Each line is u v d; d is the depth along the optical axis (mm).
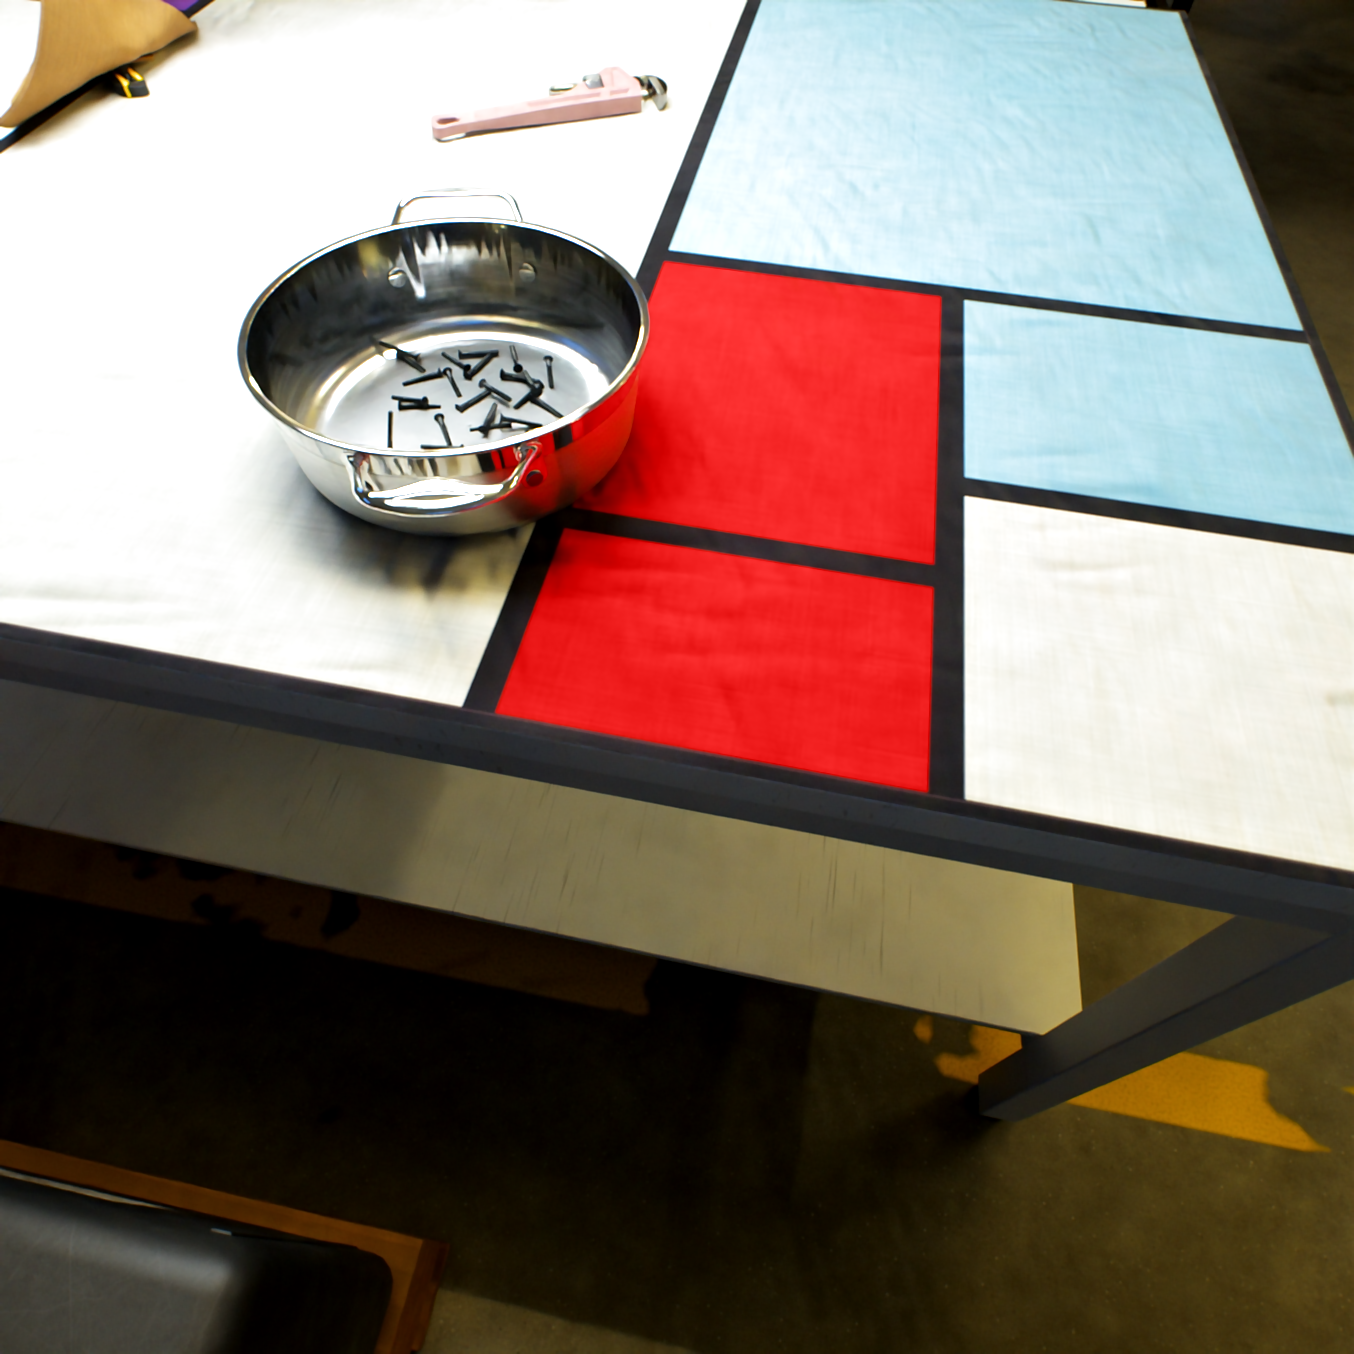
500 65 1039
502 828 1061
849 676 527
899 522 605
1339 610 566
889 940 991
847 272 790
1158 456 651
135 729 1132
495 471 528
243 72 1012
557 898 1012
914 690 522
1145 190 891
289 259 783
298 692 512
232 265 776
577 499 599
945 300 766
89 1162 930
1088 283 787
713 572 574
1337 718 517
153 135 917
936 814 478
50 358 692
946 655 538
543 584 565
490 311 709
